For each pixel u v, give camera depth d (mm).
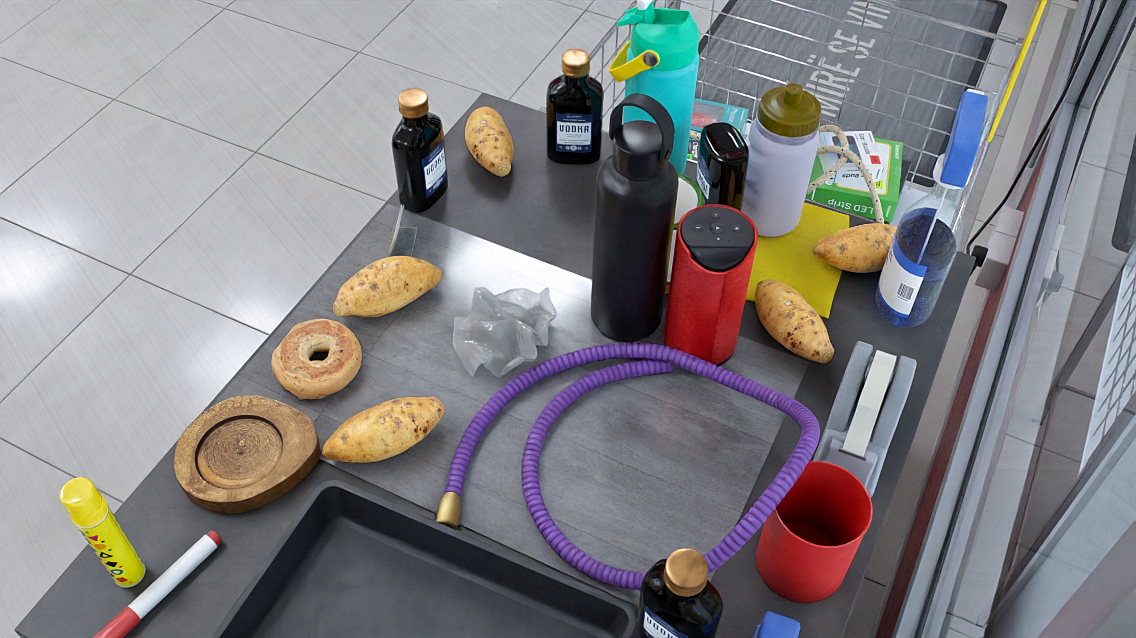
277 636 884
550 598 897
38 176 2557
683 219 979
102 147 2625
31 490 2005
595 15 3000
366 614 898
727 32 2946
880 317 1117
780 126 1069
